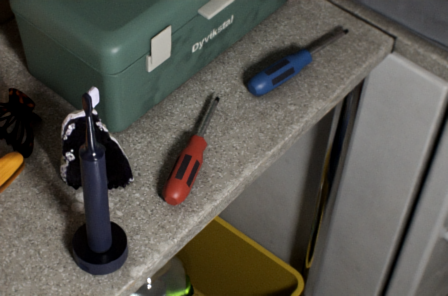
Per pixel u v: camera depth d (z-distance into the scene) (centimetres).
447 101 140.5
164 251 114.2
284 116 126.9
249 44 135.3
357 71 131.8
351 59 133.2
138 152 123.5
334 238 179.9
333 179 159.0
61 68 123.2
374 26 137.3
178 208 117.9
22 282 111.7
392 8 137.3
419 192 159.9
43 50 123.8
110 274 112.2
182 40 122.6
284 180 180.1
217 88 130.2
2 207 118.4
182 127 126.0
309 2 140.6
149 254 113.8
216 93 129.6
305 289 186.8
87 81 120.0
